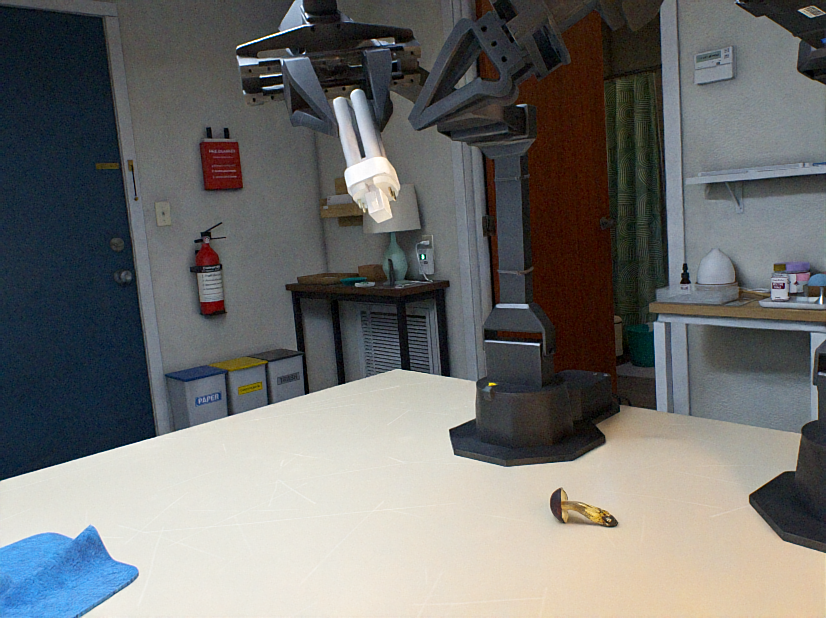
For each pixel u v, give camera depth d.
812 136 2.082
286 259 3.749
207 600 0.641
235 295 3.558
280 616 0.606
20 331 2.913
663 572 0.627
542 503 0.788
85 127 3.050
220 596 0.646
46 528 0.828
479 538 0.718
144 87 3.211
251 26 3.557
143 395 3.267
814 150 2.083
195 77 3.371
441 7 3.033
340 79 0.608
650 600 0.586
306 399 1.318
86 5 3.020
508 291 0.978
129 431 3.230
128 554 0.745
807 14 0.551
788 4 0.529
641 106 4.730
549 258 3.439
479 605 0.598
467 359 3.223
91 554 0.710
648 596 0.592
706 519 0.719
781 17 0.561
